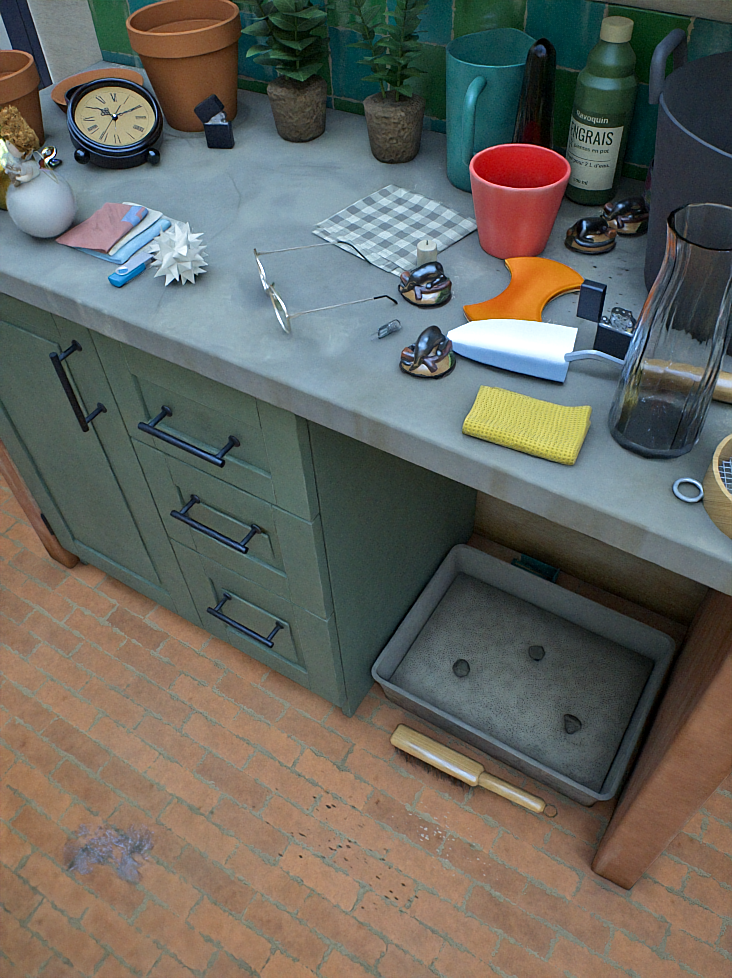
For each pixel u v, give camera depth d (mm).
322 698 1483
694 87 768
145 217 945
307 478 919
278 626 1260
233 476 1004
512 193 801
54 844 1318
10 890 1269
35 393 1175
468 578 1597
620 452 678
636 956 1174
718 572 615
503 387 739
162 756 1418
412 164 1041
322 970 1180
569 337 757
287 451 891
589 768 1328
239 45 1178
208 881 1272
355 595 1217
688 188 674
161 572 1404
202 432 984
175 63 1043
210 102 1044
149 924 1230
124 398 1021
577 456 677
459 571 1612
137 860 1297
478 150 933
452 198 976
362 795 1358
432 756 1331
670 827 1001
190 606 1445
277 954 1197
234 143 1095
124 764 1410
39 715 1479
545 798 1342
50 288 883
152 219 937
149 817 1345
